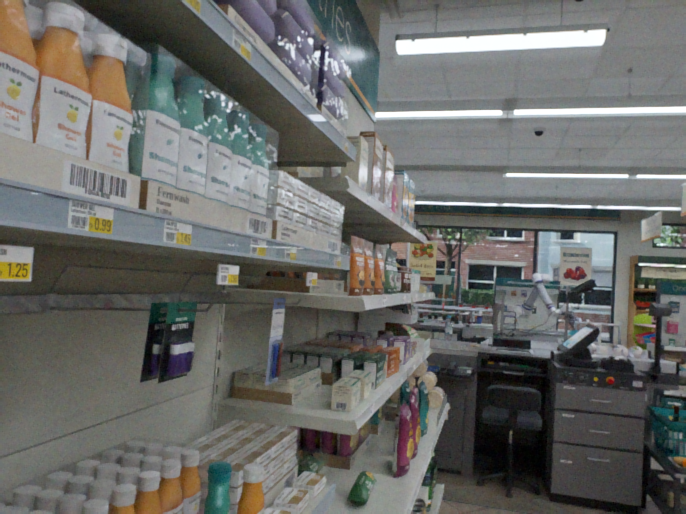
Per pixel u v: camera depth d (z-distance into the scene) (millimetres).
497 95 5183
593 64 4353
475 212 11485
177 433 1402
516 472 3913
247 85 966
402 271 2650
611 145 6679
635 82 4661
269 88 975
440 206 11678
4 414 895
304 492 1339
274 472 1357
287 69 1078
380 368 2117
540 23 3741
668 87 4726
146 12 713
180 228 698
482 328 6868
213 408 1576
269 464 1319
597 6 3473
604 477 3506
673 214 10546
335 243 1464
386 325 3337
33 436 955
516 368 3926
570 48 4094
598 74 4542
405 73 4782
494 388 3718
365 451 2383
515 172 7011
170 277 1337
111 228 573
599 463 3518
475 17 3724
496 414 3811
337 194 1775
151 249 875
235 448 1303
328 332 2844
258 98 1034
